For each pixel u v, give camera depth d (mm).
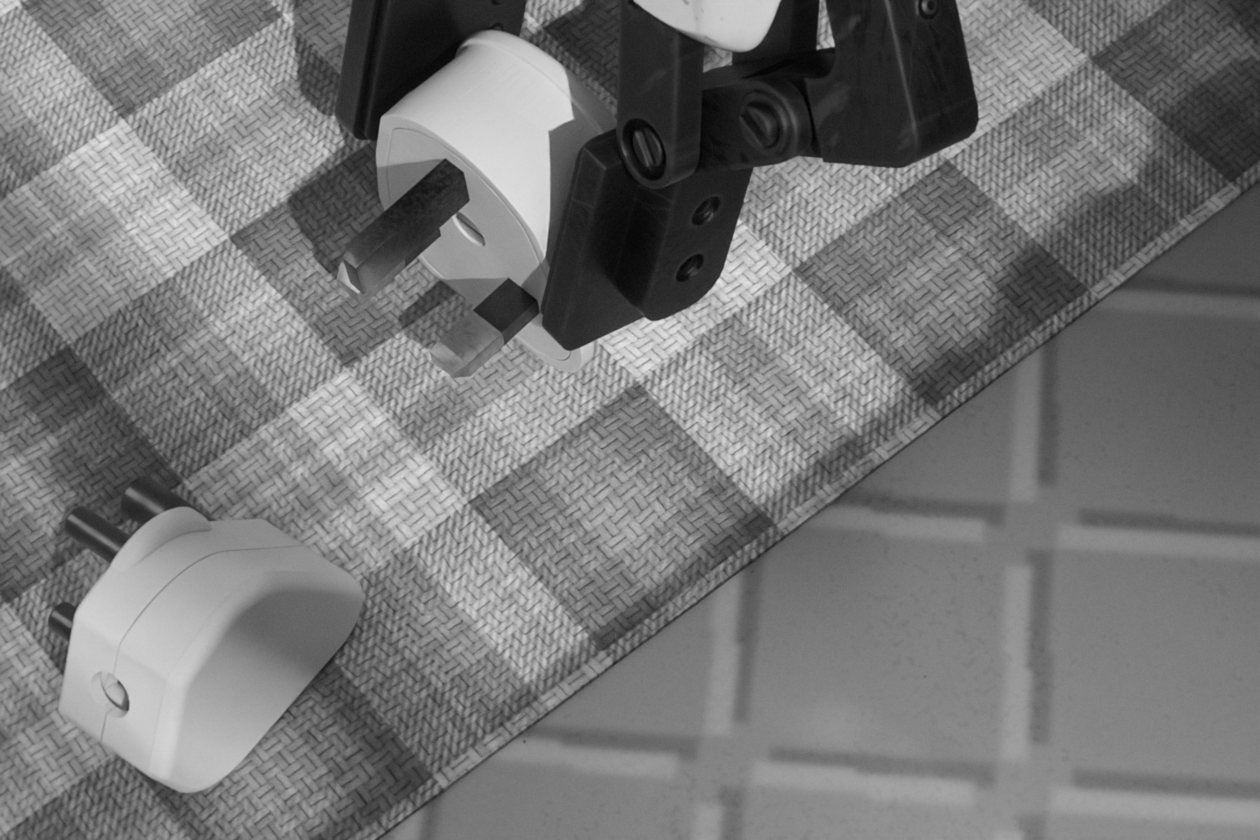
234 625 417
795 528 461
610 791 441
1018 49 506
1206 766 438
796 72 397
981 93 501
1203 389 471
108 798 444
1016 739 442
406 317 485
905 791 439
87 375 482
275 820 440
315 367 481
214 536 434
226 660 420
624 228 433
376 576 461
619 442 471
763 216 491
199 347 484
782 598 456
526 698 449
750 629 454
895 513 463
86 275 493
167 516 427
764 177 495
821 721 445
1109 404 470
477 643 454
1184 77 501
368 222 495
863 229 489
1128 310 479
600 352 479
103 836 441
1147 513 460
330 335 484
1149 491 462
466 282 479
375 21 452
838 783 440
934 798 438
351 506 467
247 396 479
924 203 491
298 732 448
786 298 483
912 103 378
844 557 459
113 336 486
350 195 498
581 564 460
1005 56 505
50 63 516
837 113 390
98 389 481
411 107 447
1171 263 483
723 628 454
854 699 447
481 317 459
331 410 476
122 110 510
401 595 459
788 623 454
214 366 482
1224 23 506
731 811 438
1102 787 437
